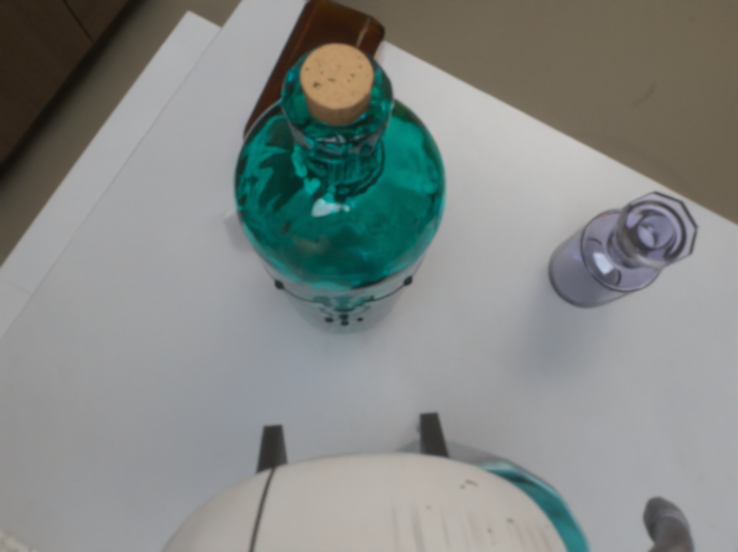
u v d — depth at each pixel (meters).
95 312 0.375
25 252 0.385
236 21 0.426
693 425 0.373
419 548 0.080
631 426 0.372
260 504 0.091
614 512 0.360
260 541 0.084
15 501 0.349
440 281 0.388
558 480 0.363
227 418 0.364
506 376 0.376
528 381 0.376
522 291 0.389
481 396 0.373
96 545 0.345
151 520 0.349
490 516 0.089
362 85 0.156
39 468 0.353
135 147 0.405
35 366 0.367
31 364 0.367
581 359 0.380
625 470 0.366
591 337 0.384
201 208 0.393
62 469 0.354
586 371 0.379
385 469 0.095
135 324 0.375
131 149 0.404
